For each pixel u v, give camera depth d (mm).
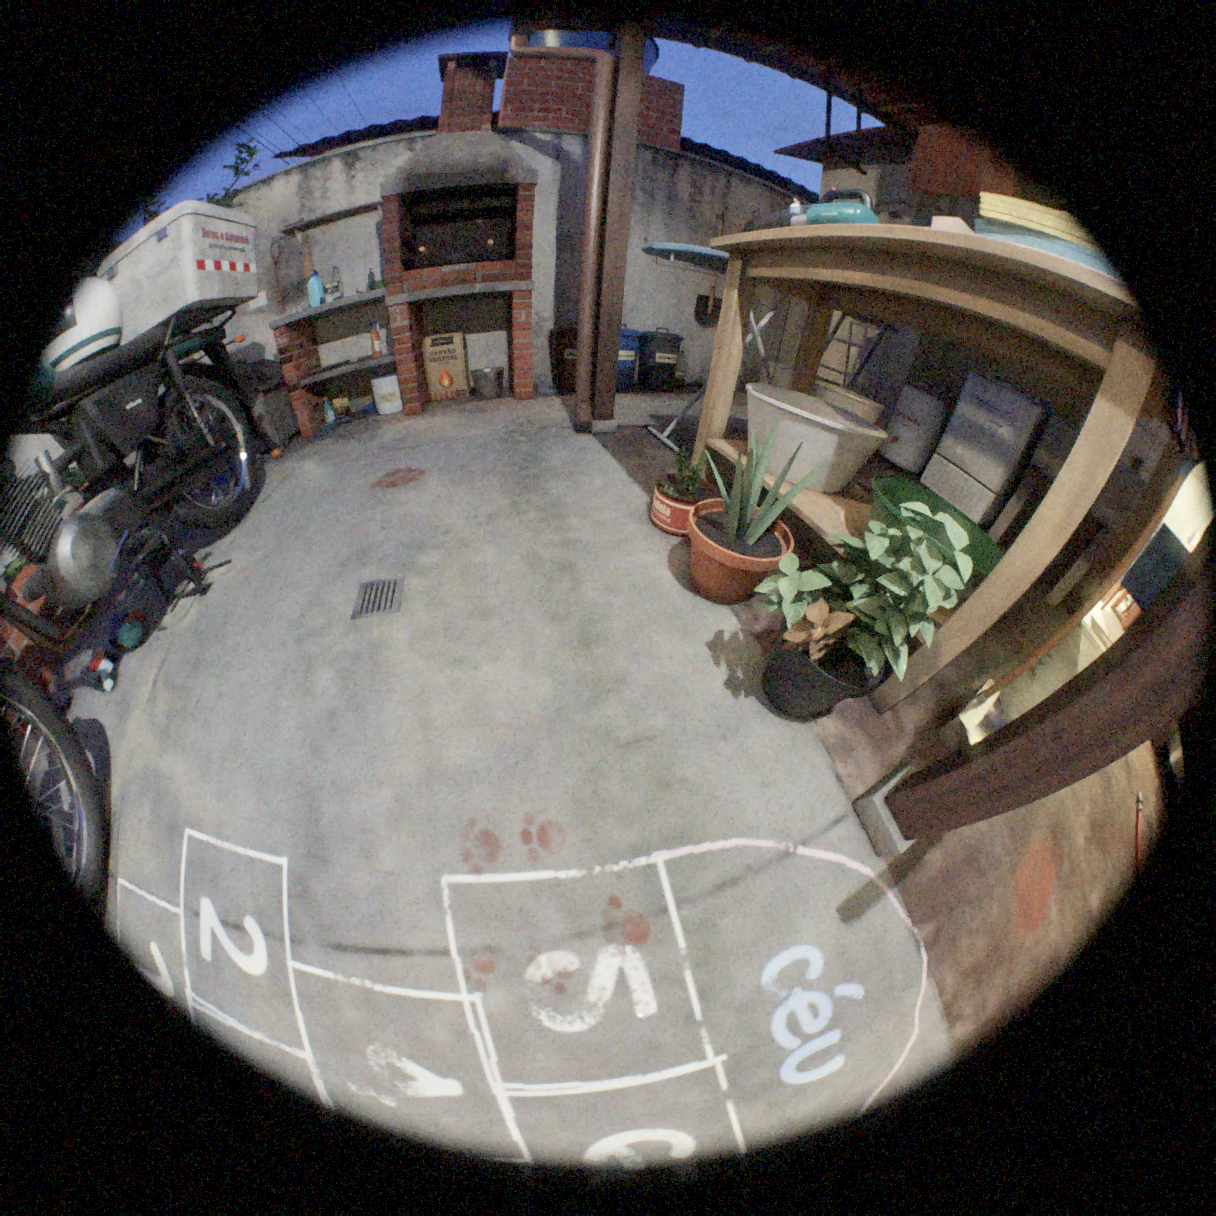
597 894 326
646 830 395
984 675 569
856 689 375
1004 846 251
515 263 1237
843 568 370
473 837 369
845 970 195
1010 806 157
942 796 255
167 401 401
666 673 588
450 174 708
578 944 271
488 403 1827
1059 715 128
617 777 452
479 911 292
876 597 347
